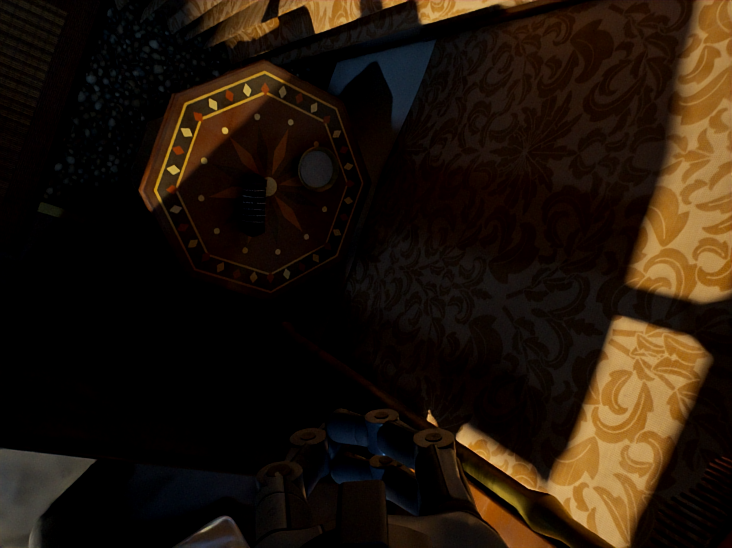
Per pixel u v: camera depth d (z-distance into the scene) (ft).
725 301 1.962
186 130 3.145
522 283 2.691
